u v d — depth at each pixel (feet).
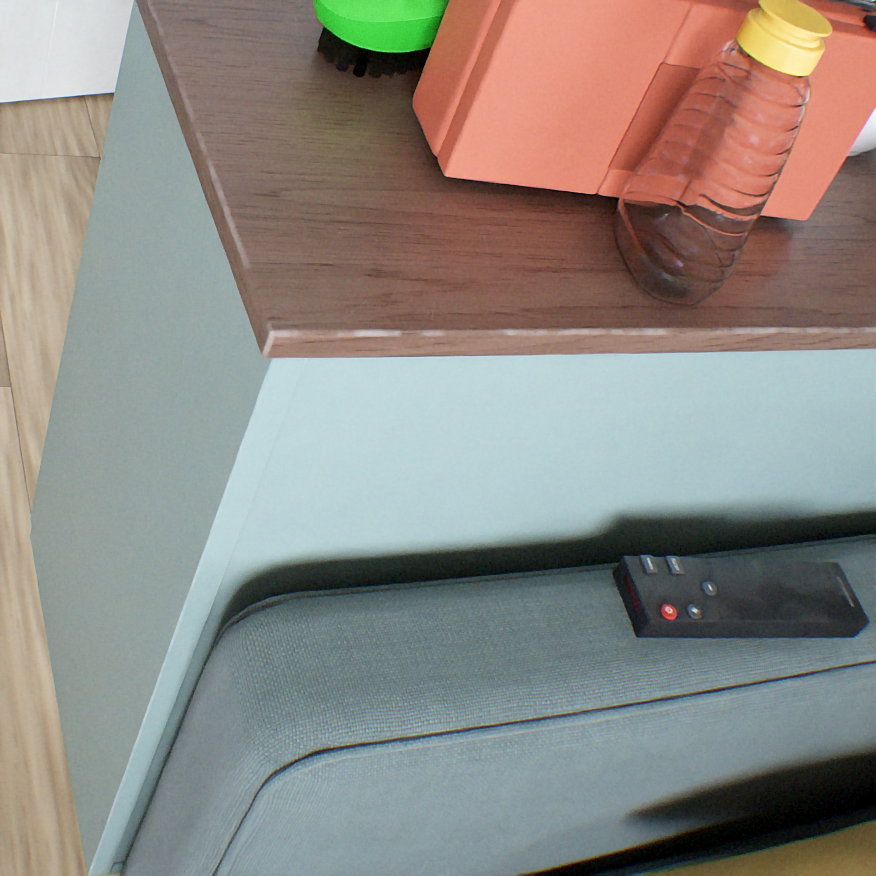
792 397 2.303
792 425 2.374
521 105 2.098
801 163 2.284
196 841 2.174
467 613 2.145
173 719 2.551
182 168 2.288
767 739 2.298
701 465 2.384
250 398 1.923
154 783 2.745
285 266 1.915
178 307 2.299
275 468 2.034
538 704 2.051
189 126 2.183
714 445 2.345
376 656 2.031
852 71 2.150
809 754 2.444
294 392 1.913
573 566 2.528
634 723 2.124
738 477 2.457
